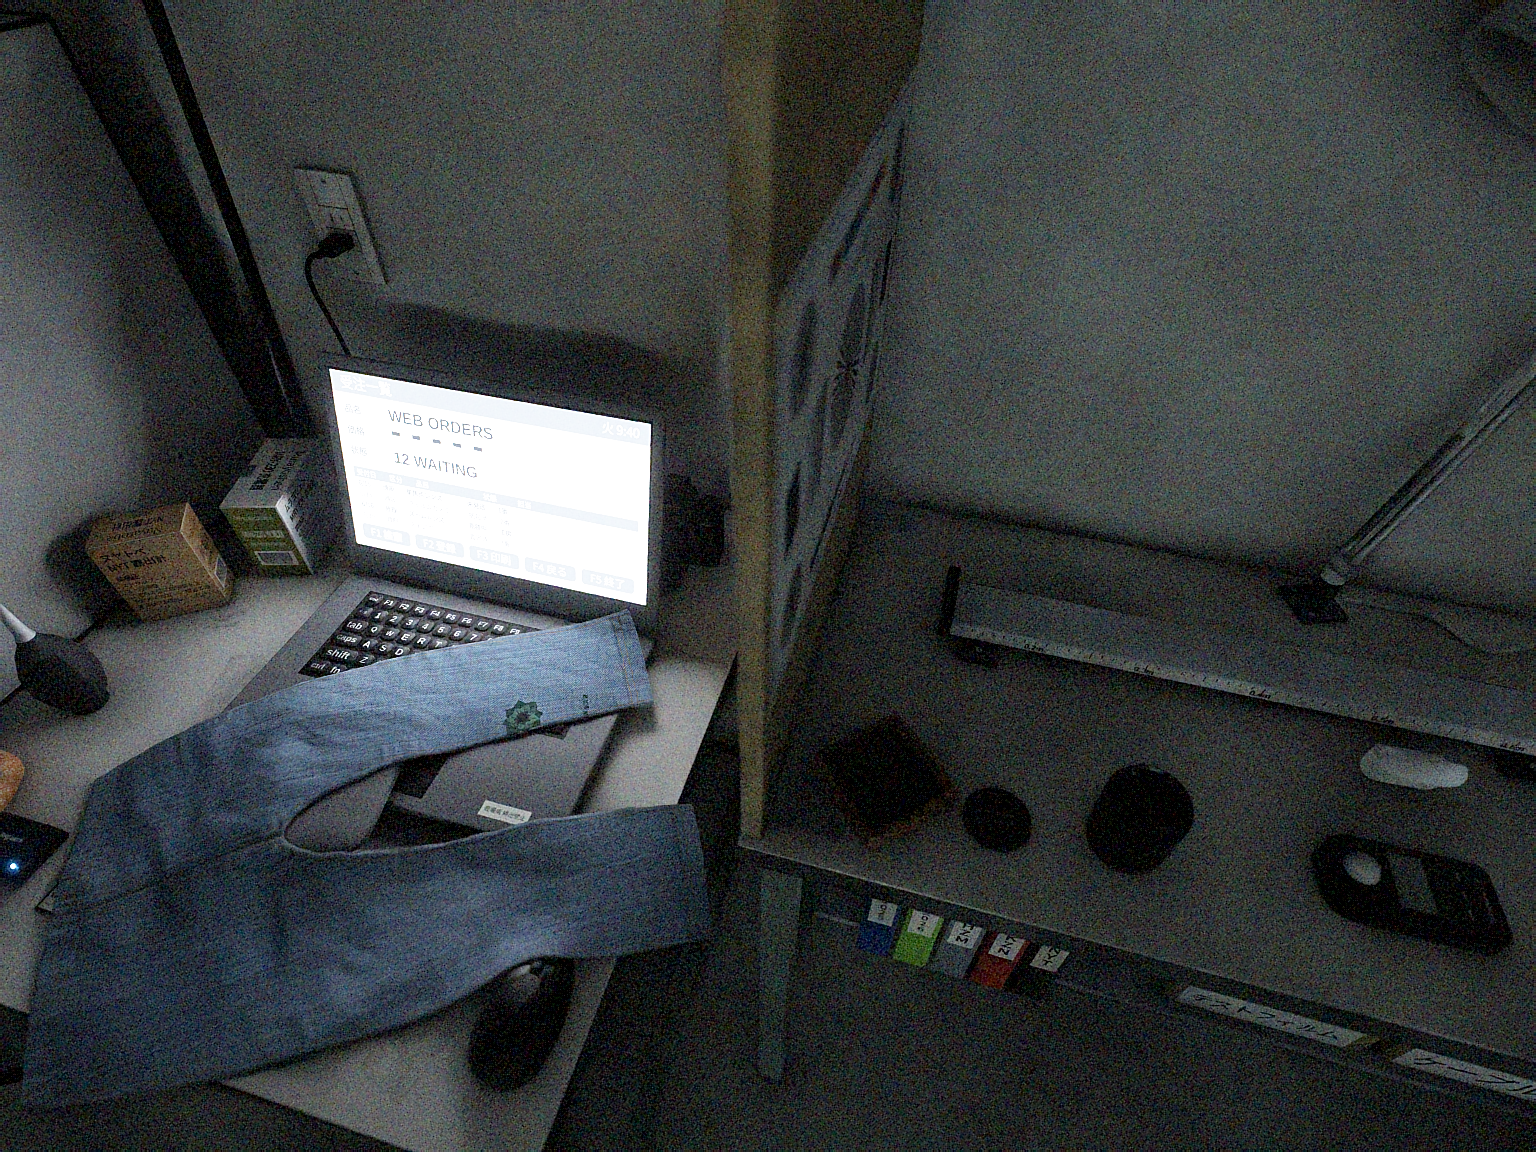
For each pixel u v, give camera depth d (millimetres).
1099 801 622
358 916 646
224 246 964
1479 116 578
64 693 747
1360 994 562
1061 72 625
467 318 940
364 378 796
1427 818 659
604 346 915
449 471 818
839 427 597
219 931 633
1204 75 603
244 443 1004
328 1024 588
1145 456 828
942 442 882
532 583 854
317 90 798
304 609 889
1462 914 580
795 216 331
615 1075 1197
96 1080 570
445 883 667
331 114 811
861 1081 1195
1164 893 611
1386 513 736
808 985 1289
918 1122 1160
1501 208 610
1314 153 617
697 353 888
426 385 782
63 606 830
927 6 619
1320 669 731
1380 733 718
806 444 466
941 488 925
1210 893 612
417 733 741
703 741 775
